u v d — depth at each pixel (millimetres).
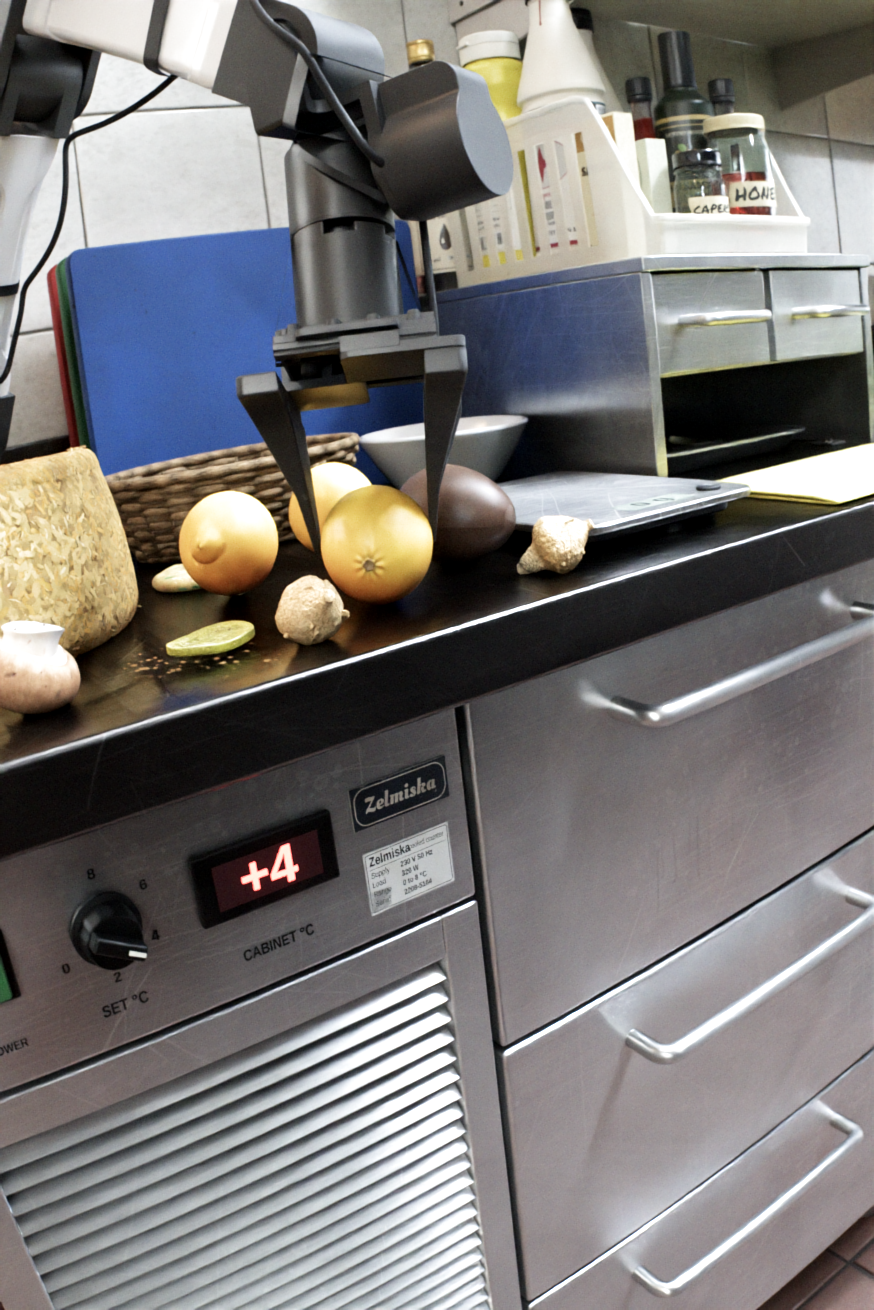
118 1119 510
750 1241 873
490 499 622
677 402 1189
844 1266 1113
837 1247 1142
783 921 794
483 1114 647
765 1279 908
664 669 668
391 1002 594
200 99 991
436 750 578
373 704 497
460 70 474
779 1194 883
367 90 485
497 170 496
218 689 465
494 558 658
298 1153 577
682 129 917
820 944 773
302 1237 586
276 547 642
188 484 754
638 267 778
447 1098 633
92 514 570
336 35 496
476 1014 628
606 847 665
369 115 489
